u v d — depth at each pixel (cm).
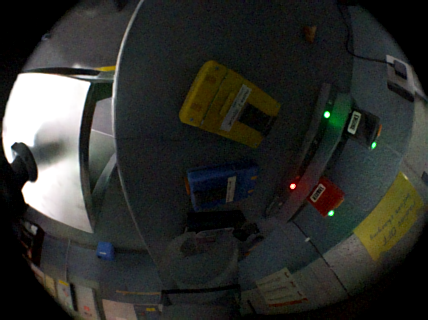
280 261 40.9
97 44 38.7
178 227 24.0
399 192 8.7
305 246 32.7
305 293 24.3
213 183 16.4
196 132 15.1
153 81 10.4
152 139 13.7
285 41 11.2
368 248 12.8
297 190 25.8
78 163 14.0
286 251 39.6
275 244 45.5
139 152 13.8
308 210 34.8
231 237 15.5
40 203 10.9
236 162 18.4
